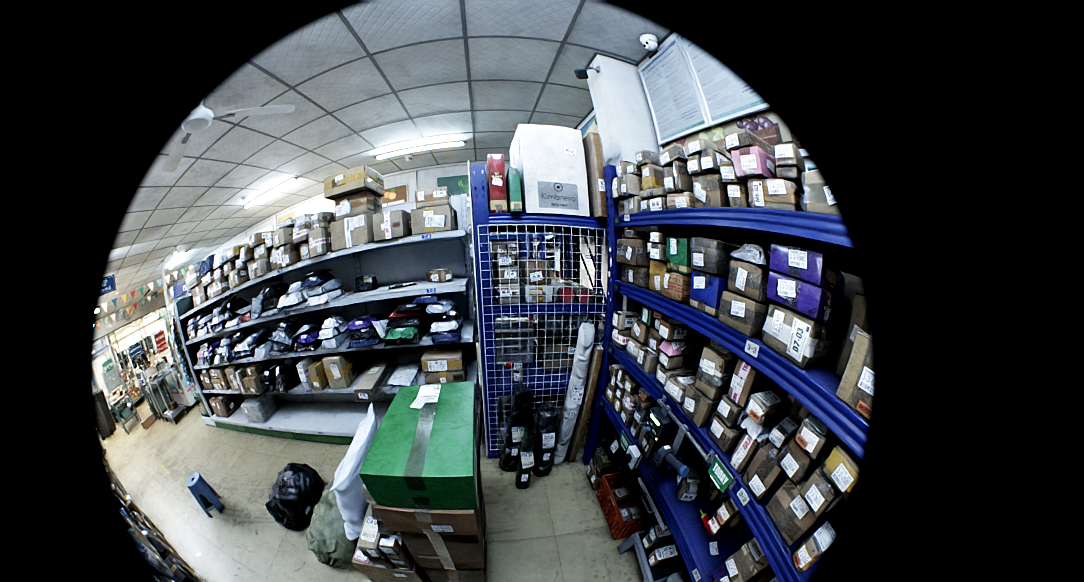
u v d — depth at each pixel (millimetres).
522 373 1758
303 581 903
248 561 865
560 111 1574
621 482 1579
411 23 364
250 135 839
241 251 1352
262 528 1163
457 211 1769
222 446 1886
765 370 367
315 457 1958
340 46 393
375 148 2225
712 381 605
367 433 1072
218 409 2083
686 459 881
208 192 1224
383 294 1623
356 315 2121
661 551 807
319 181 2754
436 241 1889
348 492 860
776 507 259
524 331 1913
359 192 1339
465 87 1204
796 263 217
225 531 992
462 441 694
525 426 1622
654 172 709
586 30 379
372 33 372
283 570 922
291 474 1314
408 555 856
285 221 1316
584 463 1831
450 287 1614
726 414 536
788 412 384
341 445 2129
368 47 488
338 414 2291
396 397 920
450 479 585
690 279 695
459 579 925
